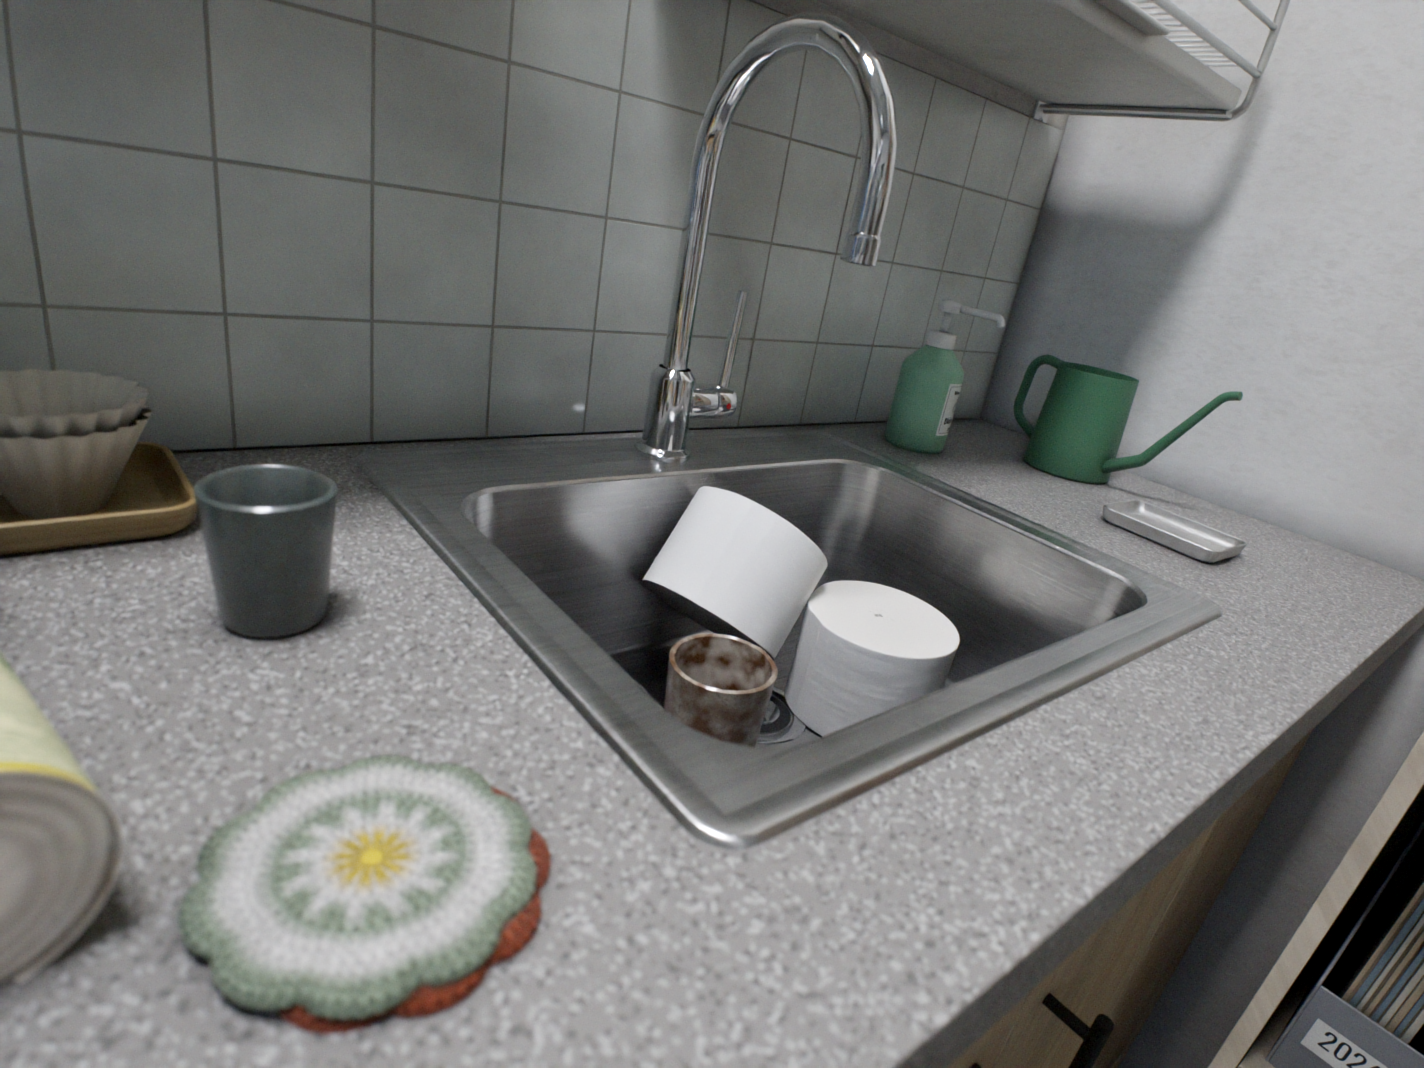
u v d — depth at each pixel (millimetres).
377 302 609
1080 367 984
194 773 293
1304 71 856
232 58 495
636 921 268
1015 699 440
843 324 939
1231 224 929
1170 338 998
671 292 772
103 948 226
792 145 789
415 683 368
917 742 386
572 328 722
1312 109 855
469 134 601
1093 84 845
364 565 462
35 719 227
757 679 617
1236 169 918
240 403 579
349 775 294
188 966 226
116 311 511
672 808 319
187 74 485
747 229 797
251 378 577
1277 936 985
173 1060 202
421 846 269
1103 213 1041
